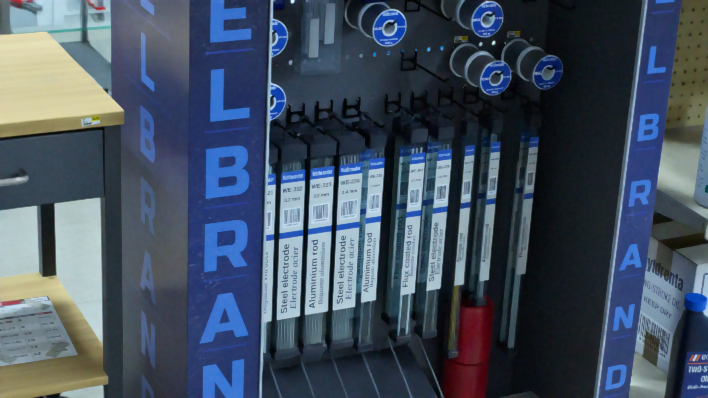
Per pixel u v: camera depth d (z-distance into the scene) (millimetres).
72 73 2287
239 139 2164
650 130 2492
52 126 2108
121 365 2306
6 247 3842
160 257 2316
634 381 2999
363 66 2526
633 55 2441
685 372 2836
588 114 2577
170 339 2322
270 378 2653
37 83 2236
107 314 2263
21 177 2082
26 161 2110
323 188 2449
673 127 3094
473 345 2736
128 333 2528
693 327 2810
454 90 2623
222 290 2244
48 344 2385
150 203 2327
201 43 2083
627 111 2475
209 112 2127
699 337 2813
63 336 2412
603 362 2638
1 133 2079
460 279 2656
